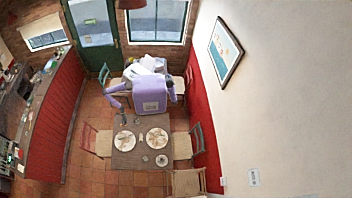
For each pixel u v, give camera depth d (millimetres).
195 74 2176
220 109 1304
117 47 2403
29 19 1393
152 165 1484
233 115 1056
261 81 715
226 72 1124
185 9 1910
